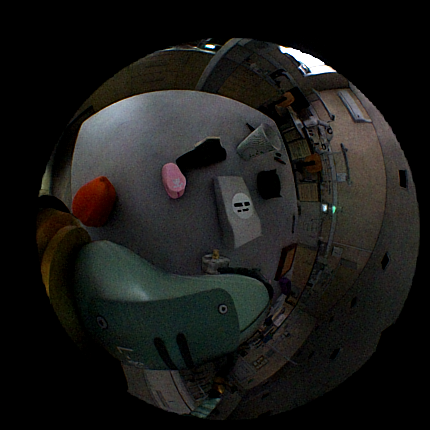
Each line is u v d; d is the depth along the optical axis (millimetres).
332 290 1606
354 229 1056
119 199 103
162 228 165
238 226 198
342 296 1349
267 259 386
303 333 2086
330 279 1892
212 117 155
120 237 114
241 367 1436
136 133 78
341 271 1348
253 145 169
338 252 1532
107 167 67
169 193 142
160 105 70
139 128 76
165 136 119
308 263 2159
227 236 215
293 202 461
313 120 474
